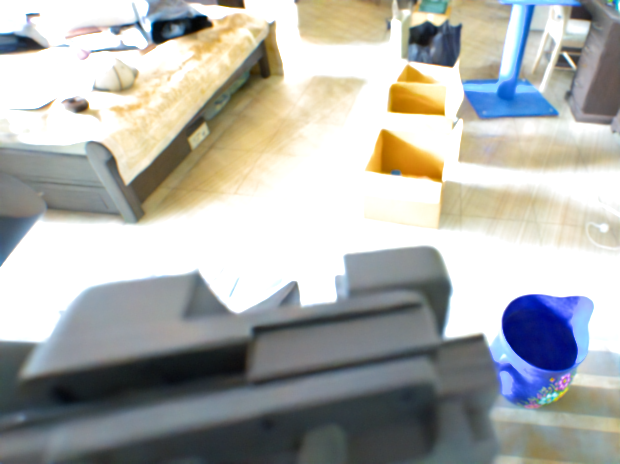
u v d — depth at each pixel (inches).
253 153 93.61
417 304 2.69
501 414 18.64
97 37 89.09
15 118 63.44
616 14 100.09
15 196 5.65
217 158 91.10
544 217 83.61
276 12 177.11
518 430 18.16
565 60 145.50
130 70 71.93
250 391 2.15
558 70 147.44
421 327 2.58
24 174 68.99
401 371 2.30
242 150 94.33
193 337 2.35
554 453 17.55
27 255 66.74
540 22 181.03
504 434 17.99
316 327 2.53
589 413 18.98
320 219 78.30
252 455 2.39
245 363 2.68
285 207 80.19
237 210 78.51
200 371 2.61
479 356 2.69
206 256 69.20
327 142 99.40
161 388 2.40
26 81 72.13
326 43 151.93
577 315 17.94
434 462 2.61
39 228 71.38
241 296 22.46
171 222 74.75
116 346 2.28
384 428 2.60
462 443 2.49
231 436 2.17
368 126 106.72
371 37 160.53
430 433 2.51
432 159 87.58
